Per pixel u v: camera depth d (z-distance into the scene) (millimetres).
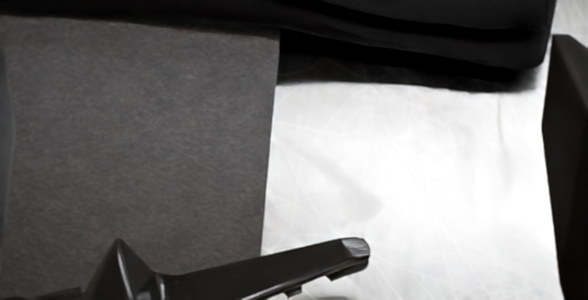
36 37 265
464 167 252
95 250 237
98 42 264
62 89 257
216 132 252
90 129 252
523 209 247
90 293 207
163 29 266
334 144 255
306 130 256
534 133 257
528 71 266
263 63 262
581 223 115
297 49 268
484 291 237
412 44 261
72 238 238
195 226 240
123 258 211
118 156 249
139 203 243
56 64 261
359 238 229
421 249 242
